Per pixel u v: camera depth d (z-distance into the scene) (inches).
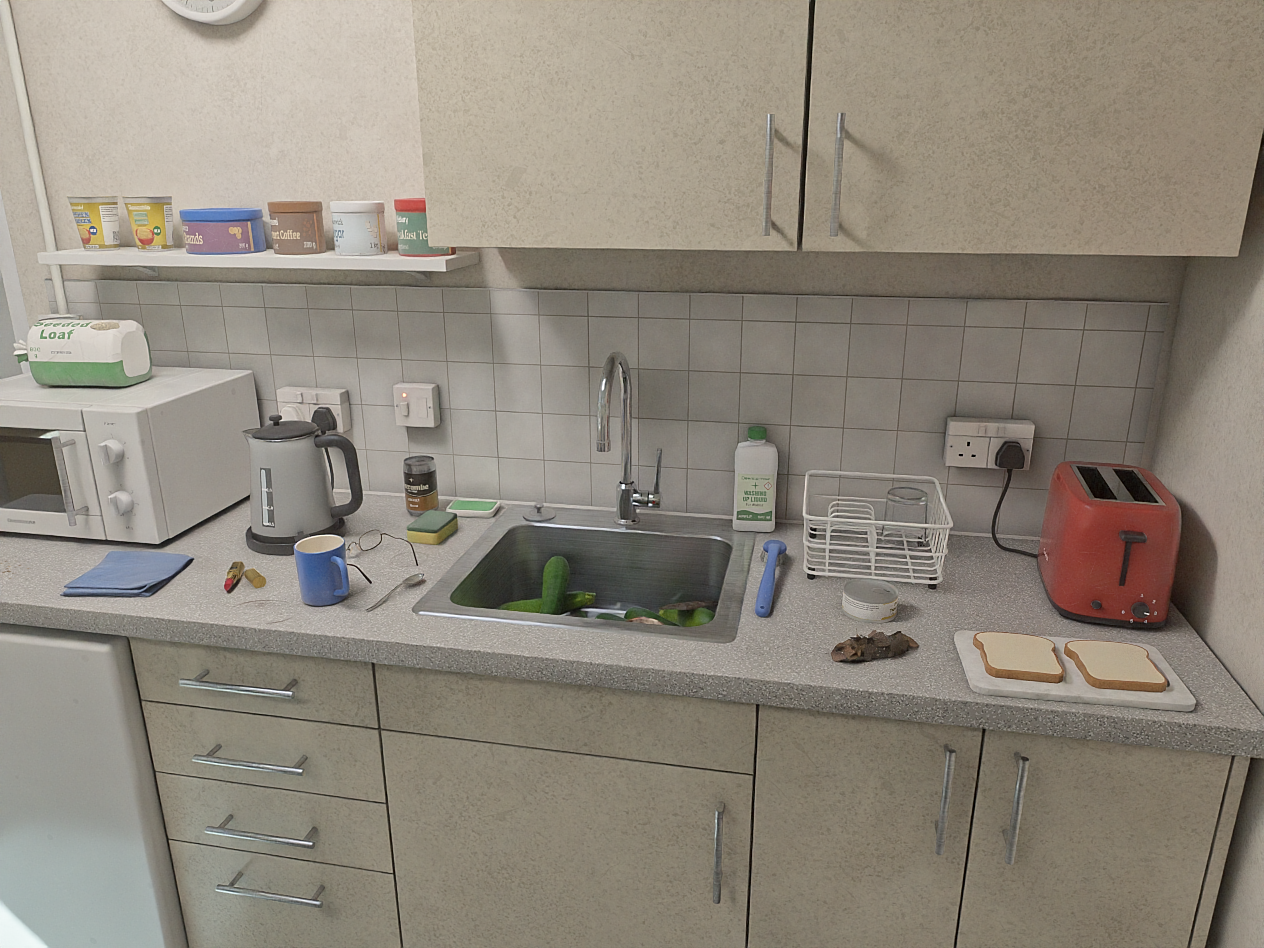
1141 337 62.61
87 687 59.63
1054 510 58.65
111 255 69.57
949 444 65.93
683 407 70.71
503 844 58.60
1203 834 48.71
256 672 58.41
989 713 47.38
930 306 64.77
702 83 52.66
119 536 66.91
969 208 51.82
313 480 66.18
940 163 51.41
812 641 53.47
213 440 71.76
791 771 52.65
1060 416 65.26
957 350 65.31
